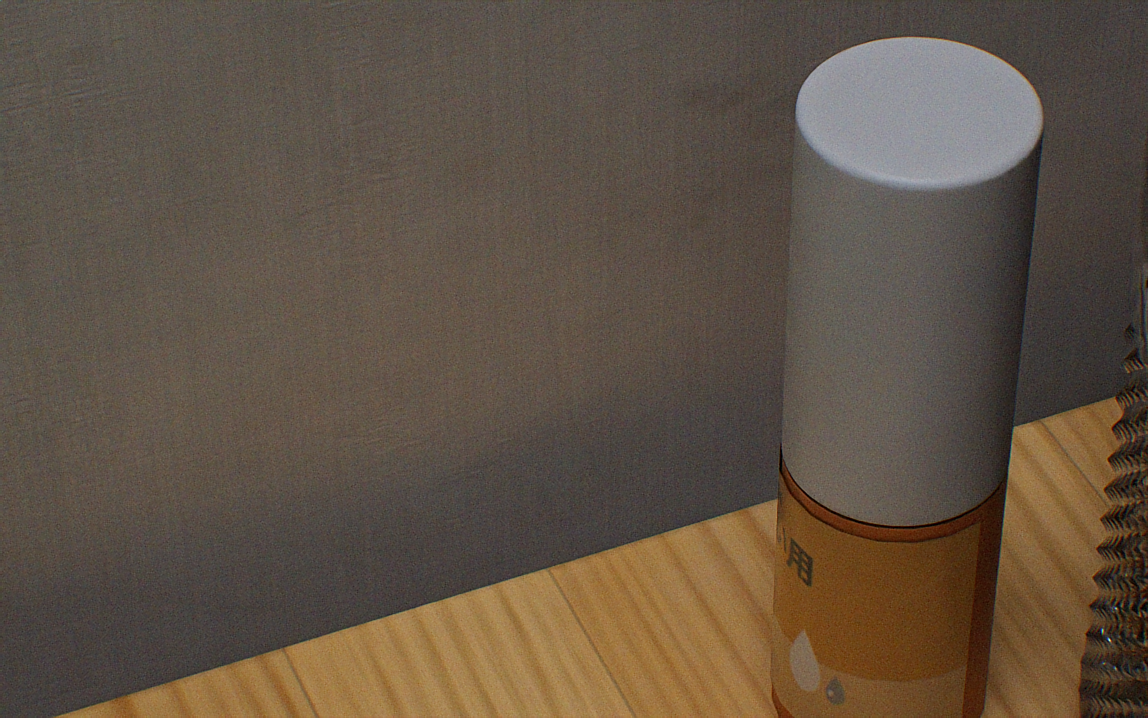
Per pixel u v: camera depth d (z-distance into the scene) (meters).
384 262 0.447
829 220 0.382
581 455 0.484
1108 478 0.476
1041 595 0.459
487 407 0.471
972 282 0.383
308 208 0.436
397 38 0.425
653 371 0.480
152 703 0.445
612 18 0.437
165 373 0.444
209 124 0.421
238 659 0.482
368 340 0.454
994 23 0.464
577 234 0.458
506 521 0.486
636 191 0.457
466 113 0.437
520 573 0.494
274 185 0.431
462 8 0.426
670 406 0.485
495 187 0.447
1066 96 0.479
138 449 0.450
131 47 0.410
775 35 0.450
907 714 0.428
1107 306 0.510
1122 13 0.473
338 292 0.447
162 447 0.451
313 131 0.429
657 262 0.467
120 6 0.405
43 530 0.452
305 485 0.466
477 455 0.476
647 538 0.468
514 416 0.474
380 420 0.464
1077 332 0.511
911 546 0.408
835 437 0.401
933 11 0.459
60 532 0.453
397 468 0.471
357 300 0.449
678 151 0.456
